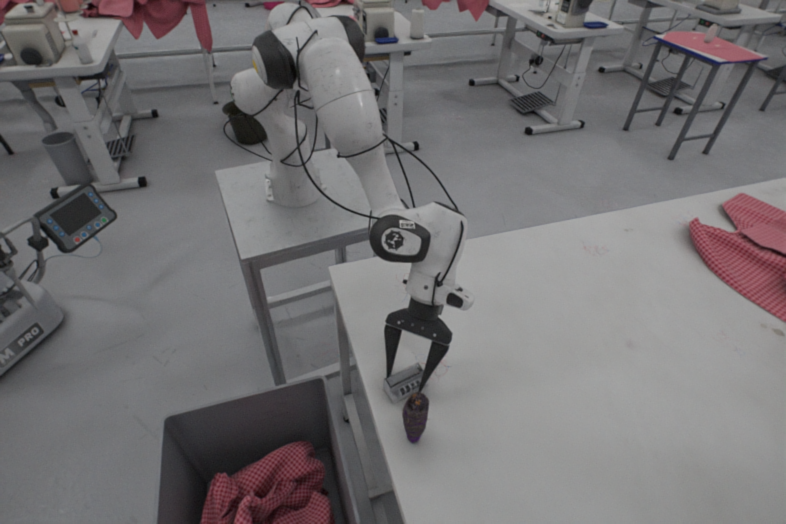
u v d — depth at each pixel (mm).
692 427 860
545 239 1282
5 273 1584
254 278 1214
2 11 2854
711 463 809
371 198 904
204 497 1403
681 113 3797
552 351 986
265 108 1117
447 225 796
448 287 812
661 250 1260
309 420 1426
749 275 1187
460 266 1186
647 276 1177
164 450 1149
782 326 1060
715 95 3798
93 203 1968
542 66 3644
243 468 1333
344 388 1489
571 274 1175
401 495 753
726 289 1149
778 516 745
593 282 1155
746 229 1307
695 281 1168
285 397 1311
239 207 1316
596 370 952
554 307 1085
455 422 854
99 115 2609
